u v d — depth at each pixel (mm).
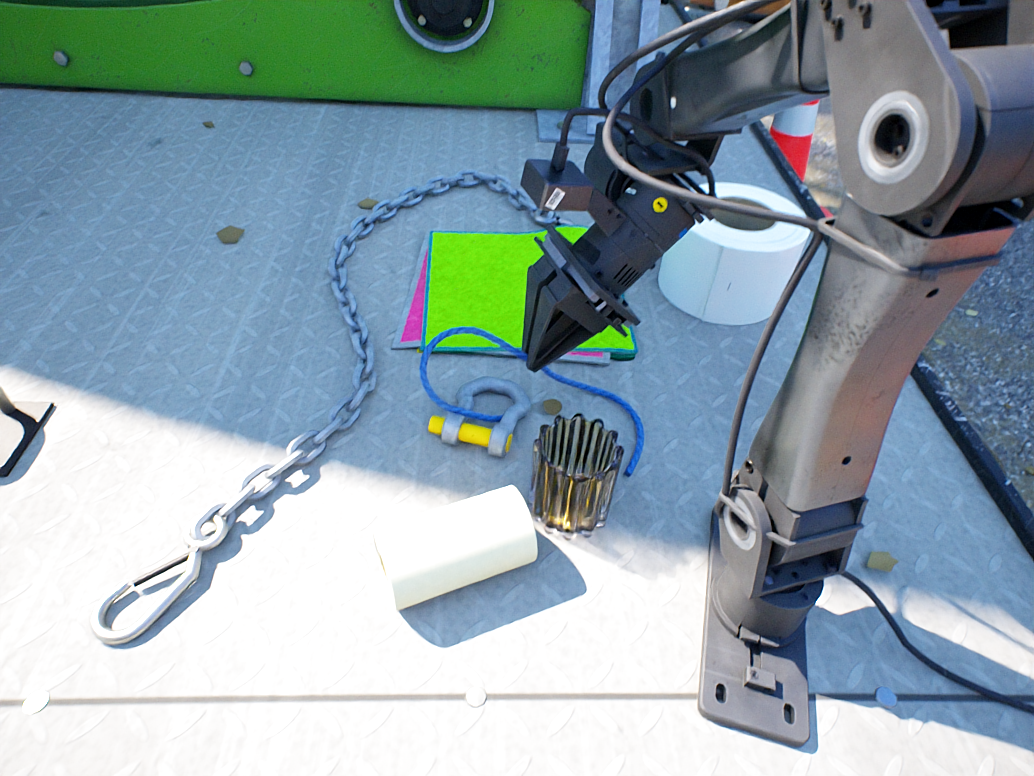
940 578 572
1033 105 268
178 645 499
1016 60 273
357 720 467
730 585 504
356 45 1136
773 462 431
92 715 463
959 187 280
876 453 416
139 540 560
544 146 1133
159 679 481
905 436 689
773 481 435
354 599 531
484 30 1096
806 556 455
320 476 616
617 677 497
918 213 301
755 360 399
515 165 1078
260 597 529
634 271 570
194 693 476
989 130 265
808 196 1023
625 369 741
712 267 762
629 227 554
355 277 839
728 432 680
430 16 1076
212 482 605
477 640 512
